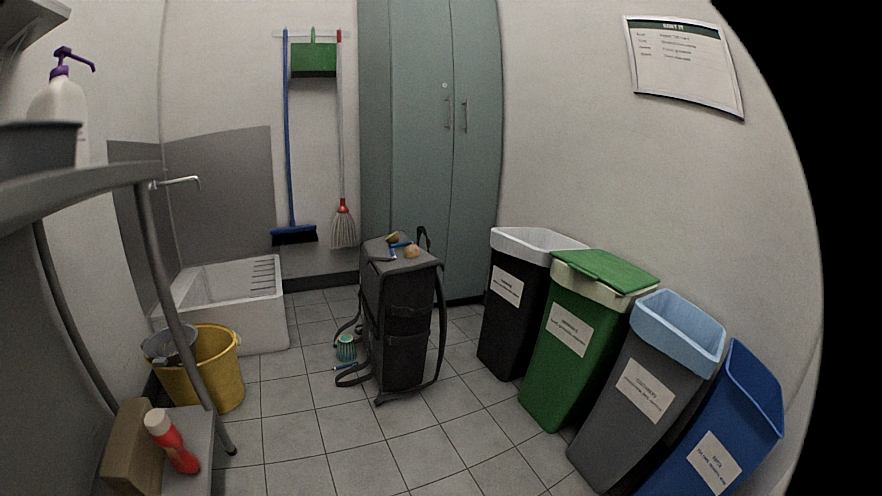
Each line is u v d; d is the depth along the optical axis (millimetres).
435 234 1361
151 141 1071
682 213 458
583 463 644
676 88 282
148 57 804
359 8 1039
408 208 1261
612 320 563
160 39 856
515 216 1280
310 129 1411
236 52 1066
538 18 652
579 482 628
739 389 170
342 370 1198
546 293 876
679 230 485
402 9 784
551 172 988
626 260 730
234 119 1265
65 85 206
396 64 925
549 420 813
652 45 264
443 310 1017
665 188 499
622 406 521
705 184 335
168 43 894
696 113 258
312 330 1466
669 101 340
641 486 424
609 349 633
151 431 438
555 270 725
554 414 790
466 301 1700
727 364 229
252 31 1021
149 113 988
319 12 1047
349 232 1693
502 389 1053
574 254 718
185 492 479
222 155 1339
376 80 1099
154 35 773
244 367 1207
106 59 488
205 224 1490
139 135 928
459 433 888
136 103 830
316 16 1059
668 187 485
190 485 497
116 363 751
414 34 861
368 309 1006
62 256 504
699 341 424
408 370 996
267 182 1488
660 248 576
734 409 174
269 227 1613
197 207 1430
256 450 838
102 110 587
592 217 846
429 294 902
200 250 1549
